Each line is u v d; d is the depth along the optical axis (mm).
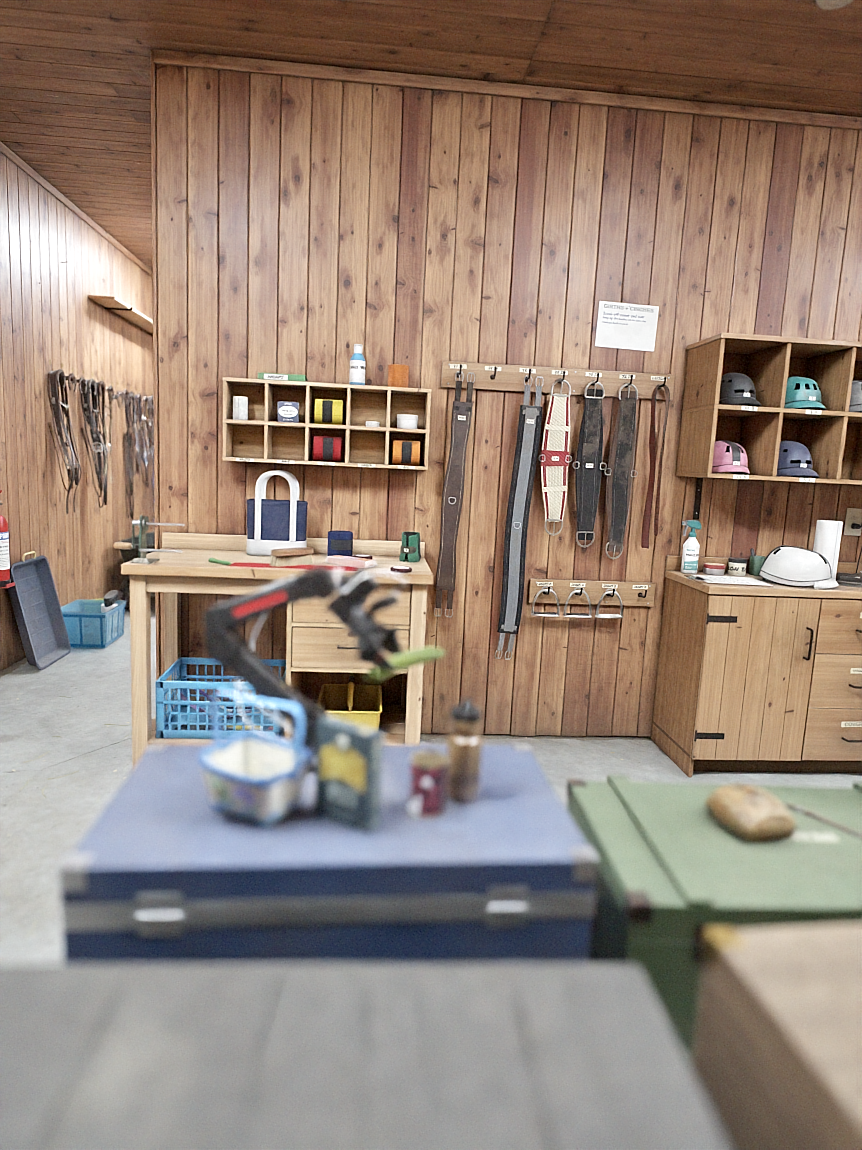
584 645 3496
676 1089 837
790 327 3350
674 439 3383
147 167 4188
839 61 2811
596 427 3278
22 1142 730
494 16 2637
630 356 3308
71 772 2918
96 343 5382
